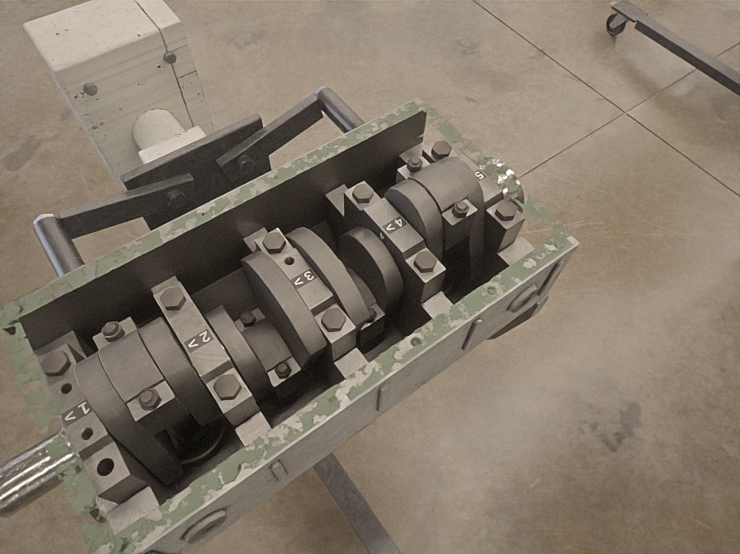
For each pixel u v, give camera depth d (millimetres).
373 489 1418
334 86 2221
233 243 559
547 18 2488
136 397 407
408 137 615
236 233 550
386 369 435
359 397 423
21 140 2028
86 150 2010
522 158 2036
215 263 565
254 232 567
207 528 415
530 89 2236
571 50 2372
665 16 2513
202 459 534
